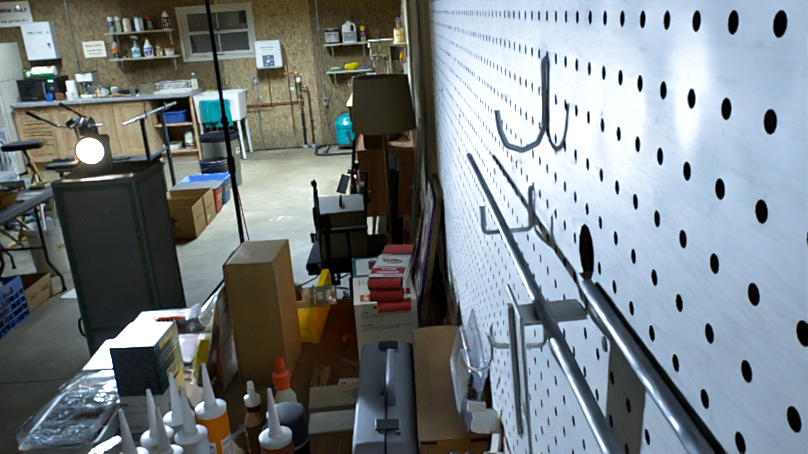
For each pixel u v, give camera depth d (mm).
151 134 8855
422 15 2862
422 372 1147
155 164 2730
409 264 1676
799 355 180
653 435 296
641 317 301
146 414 1462
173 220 5759
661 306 276
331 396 1527
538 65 482
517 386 407
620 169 316
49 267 5143
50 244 5098
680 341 259
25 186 4678
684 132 242
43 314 4467
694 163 235
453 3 1115
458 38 1069
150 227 2631
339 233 3713
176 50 9107
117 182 2508
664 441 283
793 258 179
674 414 252
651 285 286
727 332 220
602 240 353
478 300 1035
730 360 219
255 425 1340
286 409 1130
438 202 1805
